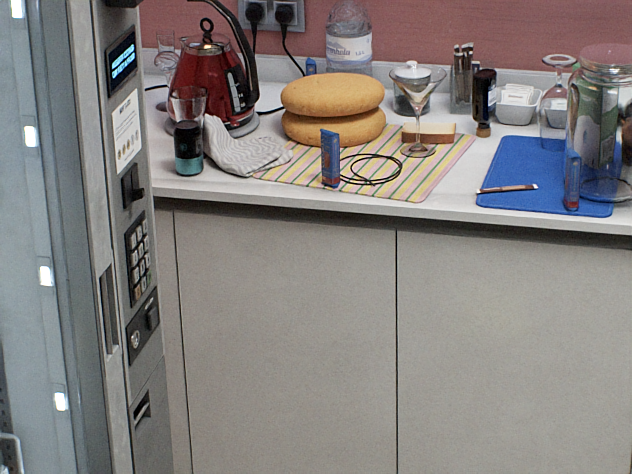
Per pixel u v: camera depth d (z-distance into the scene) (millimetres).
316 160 3225
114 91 2178
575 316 3048
